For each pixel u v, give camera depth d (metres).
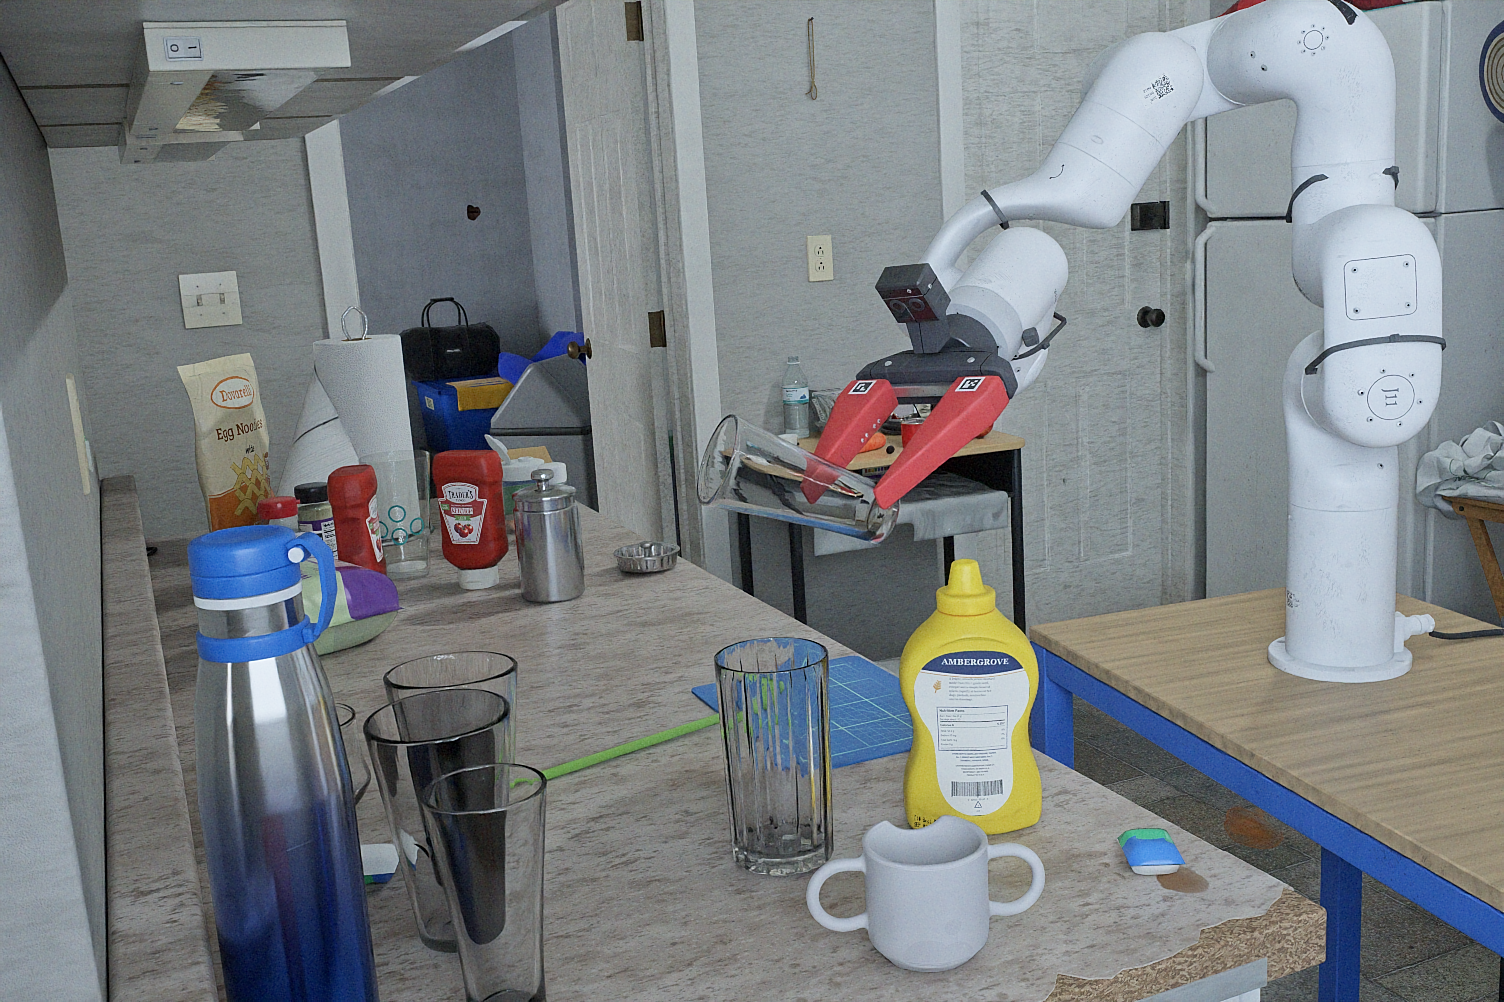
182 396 3.107
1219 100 1.330
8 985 0.633
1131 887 0.922
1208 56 1.309
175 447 3.118
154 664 1.191
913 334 1.133
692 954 0.874
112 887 0.787
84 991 0.646
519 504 1.667
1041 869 0.850
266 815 0.691
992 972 0.833
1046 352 1.276
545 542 1.661
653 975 0.853
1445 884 0.972
